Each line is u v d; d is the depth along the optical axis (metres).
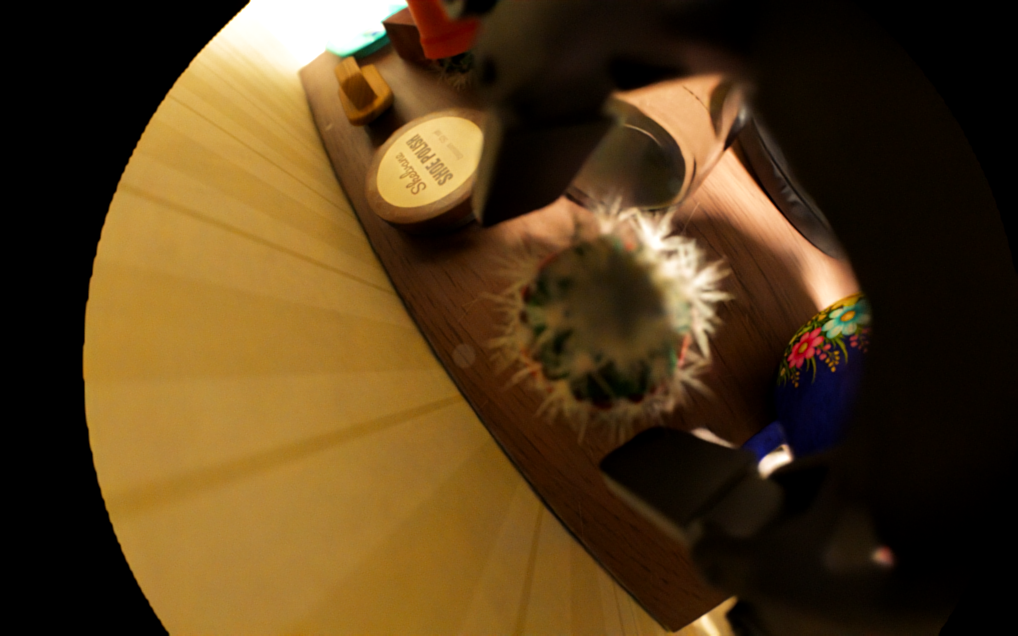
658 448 0.072
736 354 0.140
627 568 0.142
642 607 0.146
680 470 0.060
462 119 0.121
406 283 0.146
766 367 0.139
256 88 0.063
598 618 0.096
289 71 0.134
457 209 0.123
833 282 0.137
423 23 0.077
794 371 0.102
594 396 0.080
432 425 0.103
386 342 0.109
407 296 0.146
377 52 0.150
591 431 0.143
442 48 0.096
